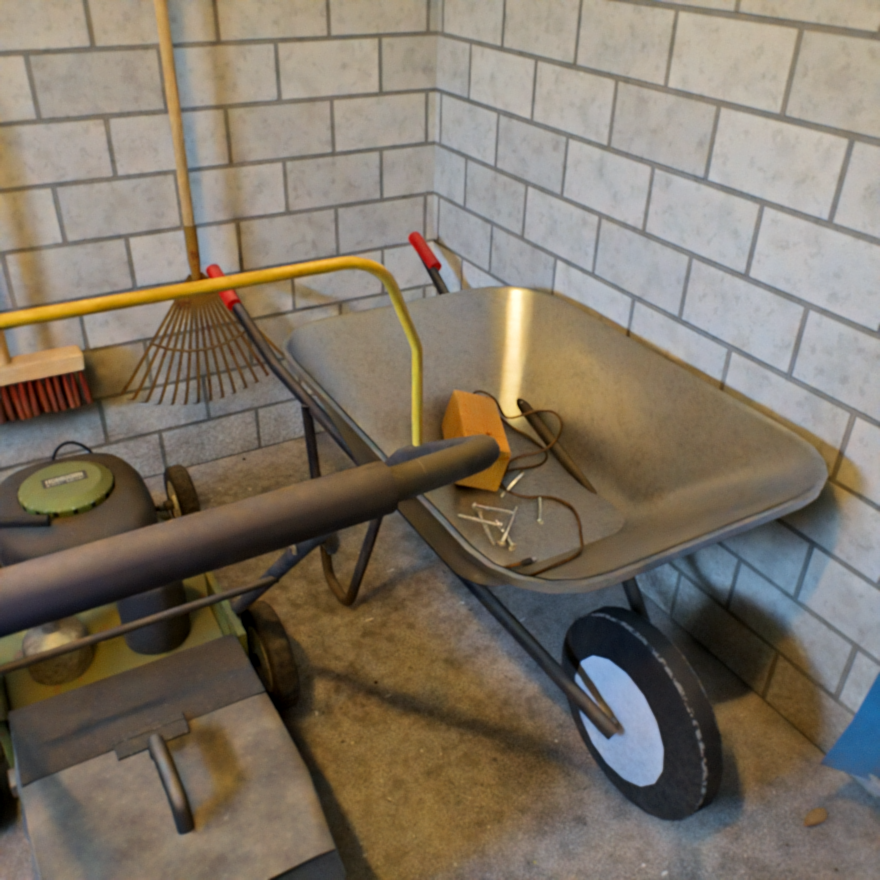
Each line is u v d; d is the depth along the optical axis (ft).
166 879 3.323
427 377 5.766
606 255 5.587
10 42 5.310
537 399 5.875
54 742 3.960
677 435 4.935
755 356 4.721
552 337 5.825
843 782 4.850
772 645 5.156
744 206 4.535
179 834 3.490
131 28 5.604
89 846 3.450
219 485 7.152
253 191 6.519
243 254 6.714
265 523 1.497
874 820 4.651
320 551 6.064
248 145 6.338
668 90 4.789
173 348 6.485
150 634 4.759
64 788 3.733
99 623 5.035
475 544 4.838
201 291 1.564
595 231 5.622
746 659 5.384
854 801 4.748
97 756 3.894
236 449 7.523
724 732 5.125
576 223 5.771
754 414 4.578
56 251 6.014
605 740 4.622
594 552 4.591
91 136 5.784
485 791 4.745
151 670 4.362
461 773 4.840
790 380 4.555
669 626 5.872
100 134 5.806
